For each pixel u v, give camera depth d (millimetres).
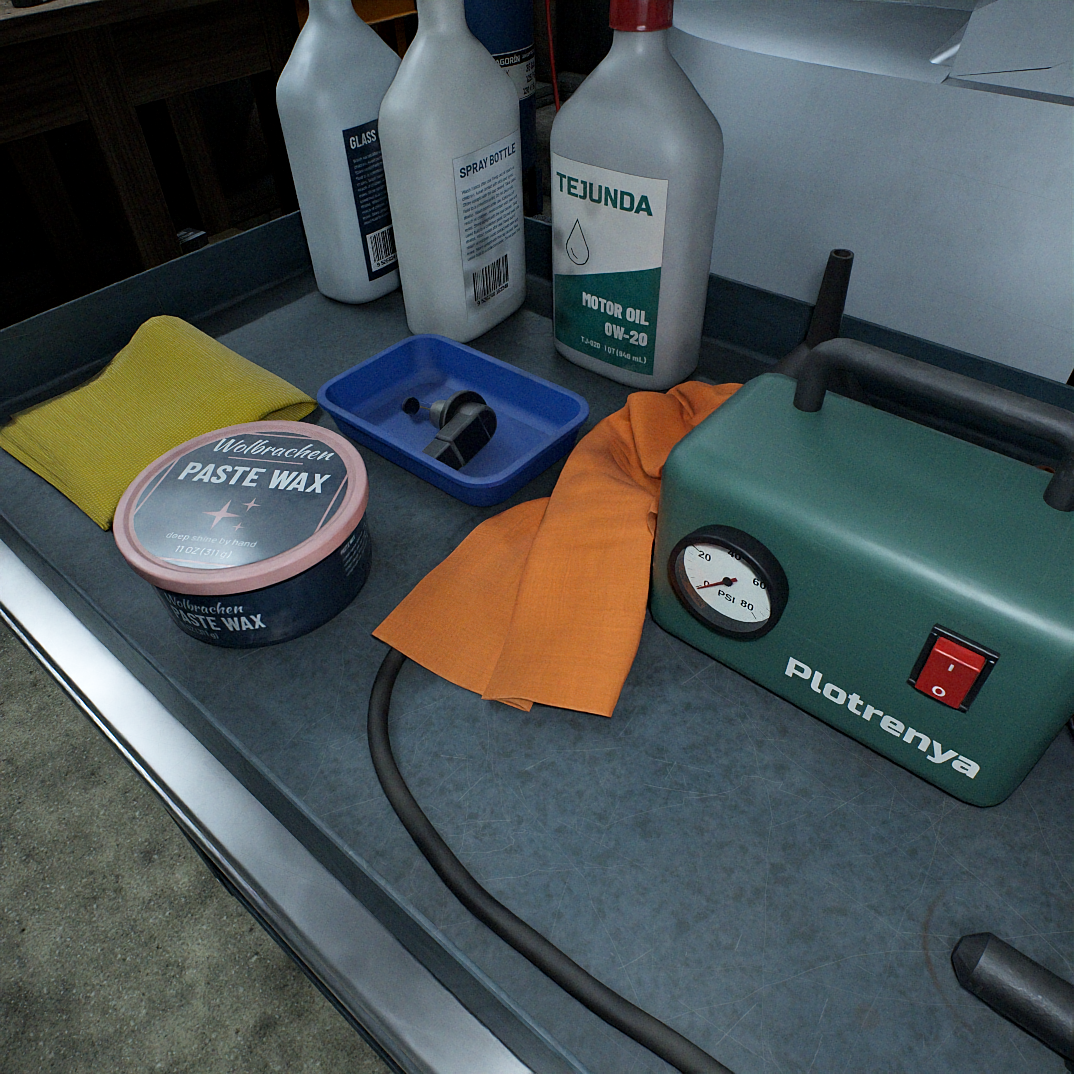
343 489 388
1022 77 536
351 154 567
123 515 377
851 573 282
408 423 515
